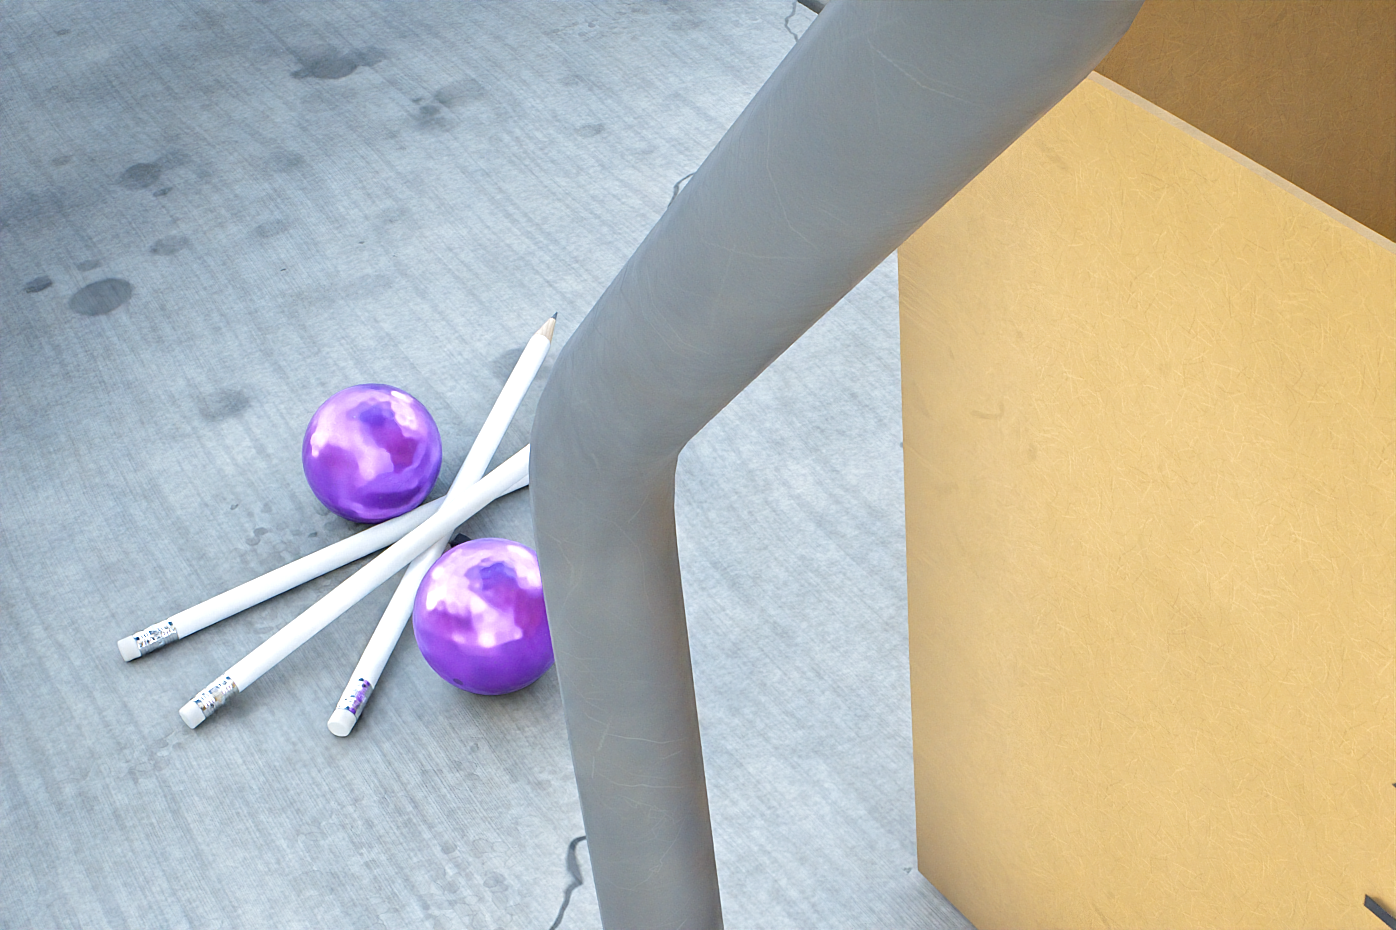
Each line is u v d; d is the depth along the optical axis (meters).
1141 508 0.402
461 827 0.576
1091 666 0.442
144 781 0.591
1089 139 0.364
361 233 0.796
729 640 0.625
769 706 0.605
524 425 0.703
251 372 0.733
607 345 0.313
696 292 0.279
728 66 0.881
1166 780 0.437
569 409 0.338
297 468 0.691
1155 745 0.435
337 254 0.786
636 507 0.367
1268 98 0.466
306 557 0.647
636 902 0.438
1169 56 0.441
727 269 0.269
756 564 0.649
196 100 0.886
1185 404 0.376
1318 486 0.356
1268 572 0.379
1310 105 0.476
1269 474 0.366
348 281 0.772
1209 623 0.401
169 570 0.657
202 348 0.745
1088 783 0.463
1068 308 0.392
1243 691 0.401
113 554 0.664
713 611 0.634
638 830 0.422
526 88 0.874
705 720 0.602
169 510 0.679
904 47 0.210
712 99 0.860
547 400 0.349
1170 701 0.423
